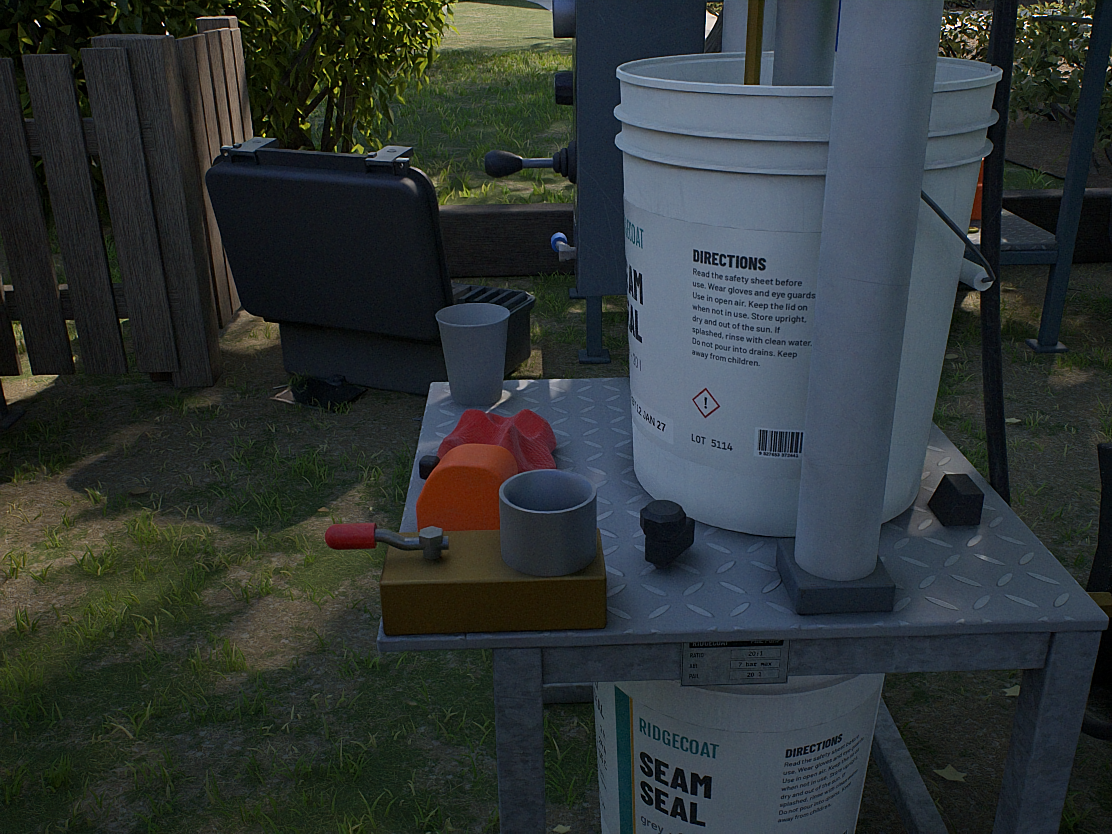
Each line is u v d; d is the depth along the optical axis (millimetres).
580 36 1078
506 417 1059
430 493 865
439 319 1154
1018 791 850
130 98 2145
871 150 662
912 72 642
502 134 5692
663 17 1074
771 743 928
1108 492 1258
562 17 1100
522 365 2487
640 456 963
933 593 809
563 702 1368
